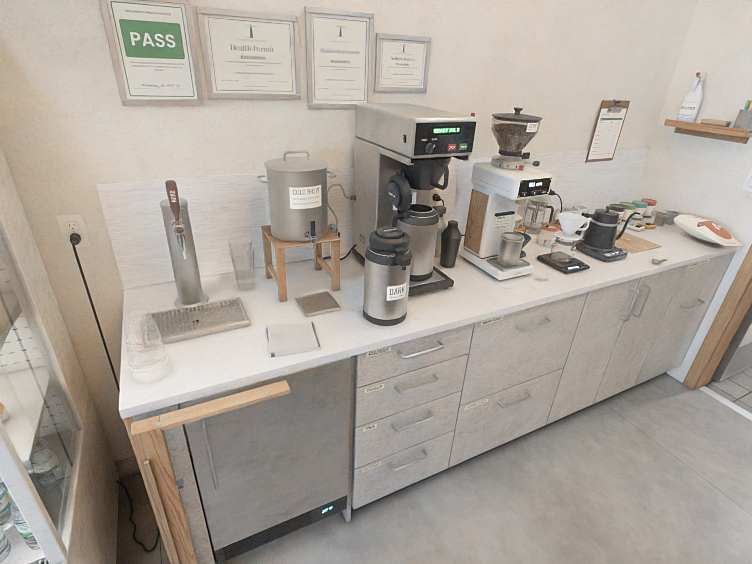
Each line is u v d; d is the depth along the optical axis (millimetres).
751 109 2034
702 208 2351
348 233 1838
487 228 1725
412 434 1632
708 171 2295
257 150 1526
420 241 1496
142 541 1627
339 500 1624
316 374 1272
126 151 1345
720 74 2172
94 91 1244
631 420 2312
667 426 2285
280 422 1290
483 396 1743
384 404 1477
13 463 897
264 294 1523
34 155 1245
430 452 1746
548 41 1889
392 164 1507
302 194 1351
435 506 1811
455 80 1764
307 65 1467
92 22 1176
